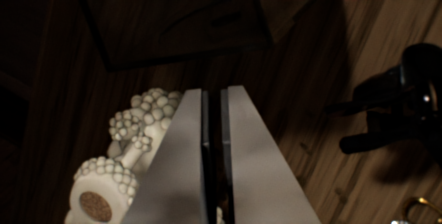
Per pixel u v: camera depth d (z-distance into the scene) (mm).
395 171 426
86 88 488
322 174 446
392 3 386
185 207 188
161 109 430
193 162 207
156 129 429
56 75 494
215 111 457
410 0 382
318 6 403
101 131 499
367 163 431
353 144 386
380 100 369
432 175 418
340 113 383
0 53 1741
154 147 429
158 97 438
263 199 188
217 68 444
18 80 1753
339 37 406
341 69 413
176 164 206
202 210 200
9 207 1551
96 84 484
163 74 460
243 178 198
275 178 196
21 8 1661
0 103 1741
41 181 541
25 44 1699
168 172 203
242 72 438
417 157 417
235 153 209
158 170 204
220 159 470
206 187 223
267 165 202
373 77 388
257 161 205
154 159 210
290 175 197
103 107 489
